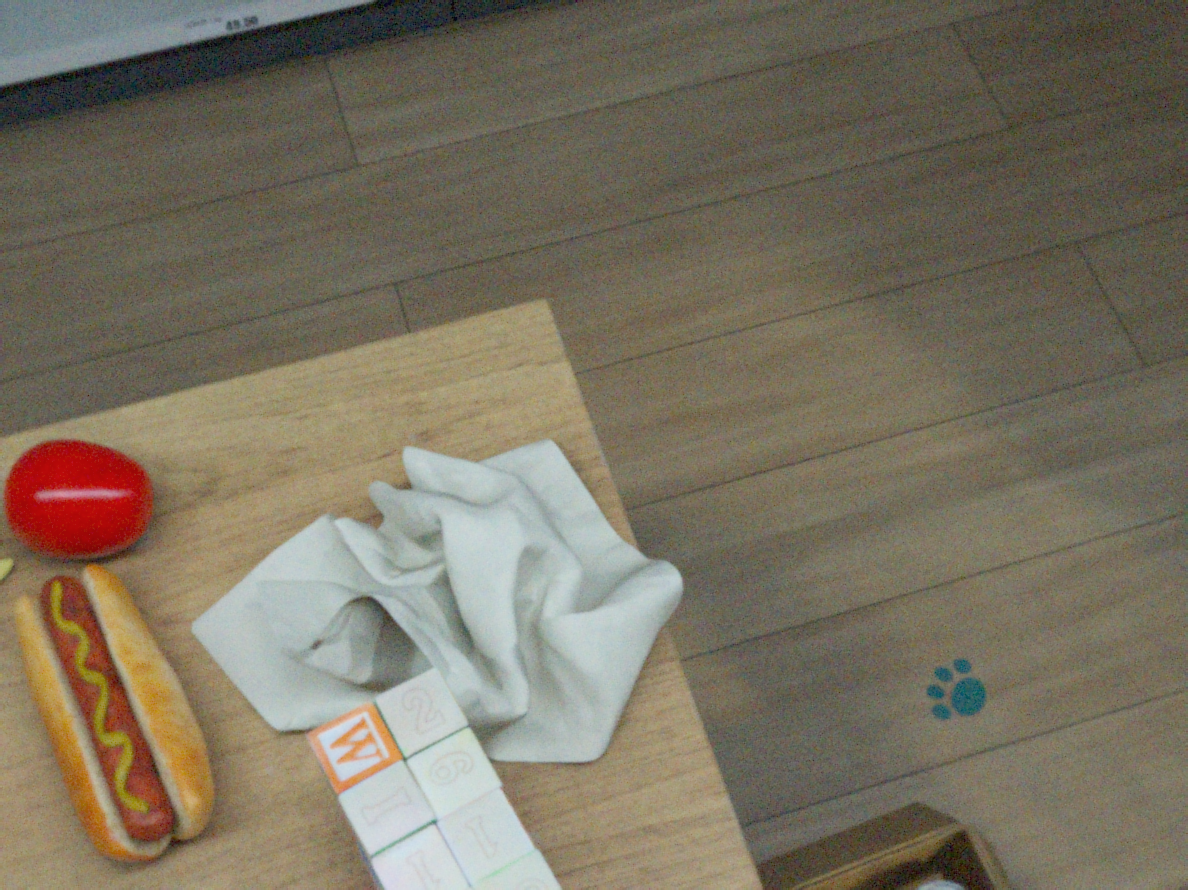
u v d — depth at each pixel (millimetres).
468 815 697
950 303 1945
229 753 838
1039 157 2052
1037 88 2106
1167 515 1806
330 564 881
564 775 832
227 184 2037
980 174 2039
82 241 1995
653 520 1806
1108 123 2078
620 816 821
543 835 817
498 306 1946
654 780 830
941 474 1833
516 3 2167
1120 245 1985
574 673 822
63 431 931
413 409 937
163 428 932
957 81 2113
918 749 1677
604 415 1872
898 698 1704
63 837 817
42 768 835
